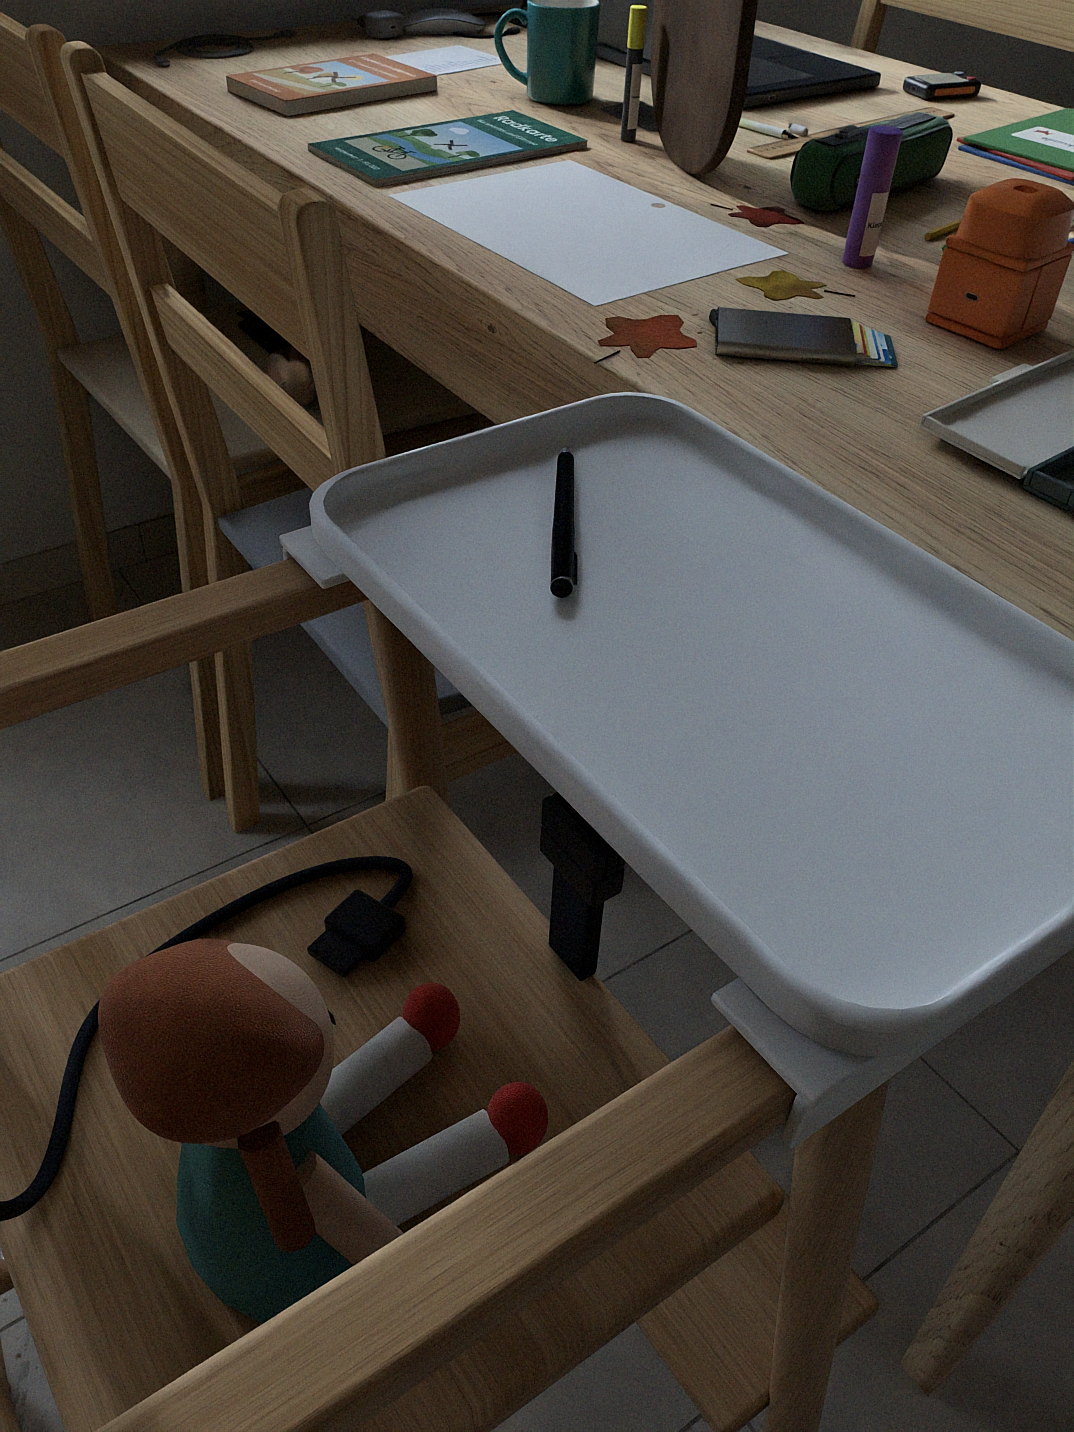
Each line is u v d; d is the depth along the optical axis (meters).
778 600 0.580
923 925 0.428
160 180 0.842
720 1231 0.543
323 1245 0.480
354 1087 0.562
